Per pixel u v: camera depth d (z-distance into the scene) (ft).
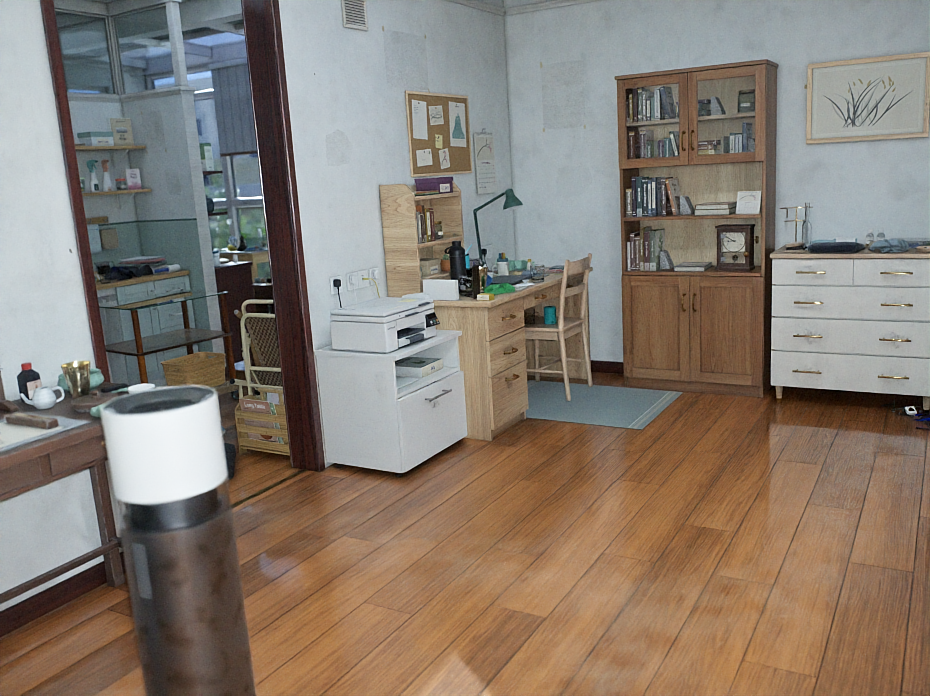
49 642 8.799
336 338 13.044
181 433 5.671
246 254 26.789
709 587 9.102
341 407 13.234
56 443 7.458
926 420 13.962
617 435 14.356
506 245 18.792
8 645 8.785
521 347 15.160
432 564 10.048
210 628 5.981
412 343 13.217
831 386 14.959
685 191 16.946
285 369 13.373
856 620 8.279
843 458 12.631
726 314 16.011
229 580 6.101
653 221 17.405
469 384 14.452
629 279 16.811
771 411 15.144
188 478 5.741
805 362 15.098
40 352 9.244
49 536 9.447
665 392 16.755
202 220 19.618
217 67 28.789
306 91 12.797
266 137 12.574
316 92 12.997
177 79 18.950
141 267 19.105
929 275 13.815
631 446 13.761
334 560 10.311
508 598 9.142
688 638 8.161
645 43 16.780
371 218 14.392
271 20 12.074
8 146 8.808
